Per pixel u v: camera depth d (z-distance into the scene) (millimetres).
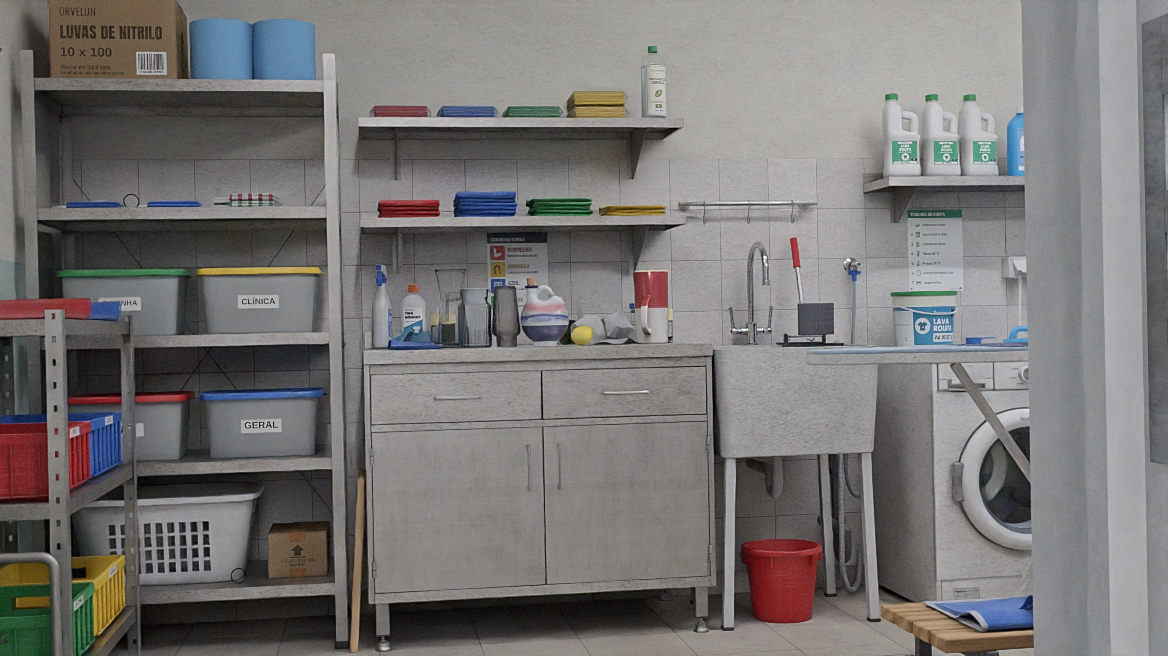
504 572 4045
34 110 4210
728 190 4776
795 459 4818
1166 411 510
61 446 2920
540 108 4420
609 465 4096
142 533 4054
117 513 4033
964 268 4919
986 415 2767
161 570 4324
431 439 4010
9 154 3905
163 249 4466
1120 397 526
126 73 4076
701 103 4759
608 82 4705
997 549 4302
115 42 4071
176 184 4473
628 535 4106
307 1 4539
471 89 4629
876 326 4865
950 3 4908
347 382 4563
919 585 4407
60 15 4044
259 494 4195
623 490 4103
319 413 4549
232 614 4497
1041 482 593
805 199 4815
